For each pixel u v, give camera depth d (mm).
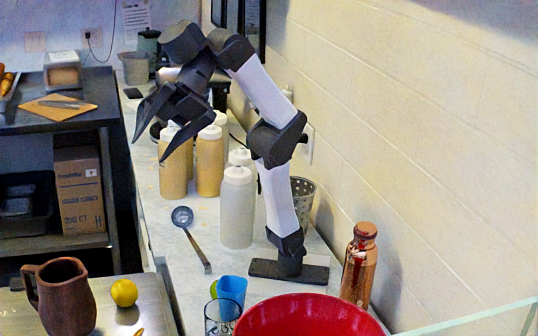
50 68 2574
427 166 1045
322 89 1498
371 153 1263
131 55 2745
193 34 950
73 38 2813
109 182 2465
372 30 1196
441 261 1023
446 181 988
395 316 1212
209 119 924
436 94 991
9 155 2989
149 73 2855
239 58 999
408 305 1153
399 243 1174
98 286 1318
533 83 747
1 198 2866
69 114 2308
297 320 1102
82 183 2510
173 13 2933
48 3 2686
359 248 1127
